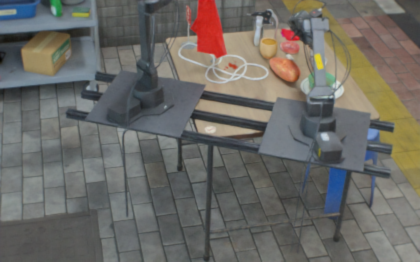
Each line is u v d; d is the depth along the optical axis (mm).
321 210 3408
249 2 4697
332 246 3209
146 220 3314
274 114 2687
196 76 2967
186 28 4705
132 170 3615
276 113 2693
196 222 3313
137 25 4610
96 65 4037
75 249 3149
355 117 2687
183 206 3402
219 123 2686
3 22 3842
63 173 3581
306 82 2923
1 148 3735
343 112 2713
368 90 4320
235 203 3431
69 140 3807
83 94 2785
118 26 4583
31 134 3843
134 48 4659
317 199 3471
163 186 3521
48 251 3133
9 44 4320
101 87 4254
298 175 3621
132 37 4650
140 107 2681
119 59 4538
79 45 4361
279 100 2768
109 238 3210
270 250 3178
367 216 3382
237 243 3207
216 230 3019
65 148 3751
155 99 2664
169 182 3549
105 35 4597
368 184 3579
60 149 3742
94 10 3819
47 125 3915
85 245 3171
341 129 2604
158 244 3188
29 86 4239
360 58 4635
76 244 3174
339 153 2433
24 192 3450
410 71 4520
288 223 3327
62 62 4138
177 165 3606
